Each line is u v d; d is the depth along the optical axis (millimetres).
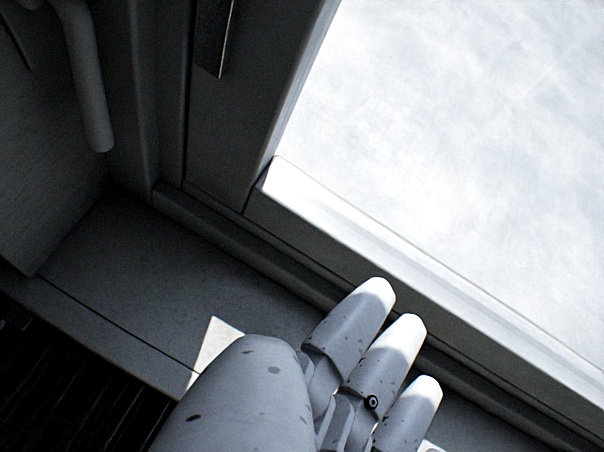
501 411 351
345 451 96
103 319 290
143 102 212
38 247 267
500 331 280
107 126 200
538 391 313
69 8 137
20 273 280
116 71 194
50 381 461
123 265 308
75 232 304
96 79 170
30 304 275
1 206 203
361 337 98
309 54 167
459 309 275
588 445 356
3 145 179
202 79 192
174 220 333
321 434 85
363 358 111
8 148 183
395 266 270
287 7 139
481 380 341
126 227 319
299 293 339
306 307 345
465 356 324
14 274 278
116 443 463
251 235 317
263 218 285
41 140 205
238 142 221
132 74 190
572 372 290
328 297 321
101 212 316
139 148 252
